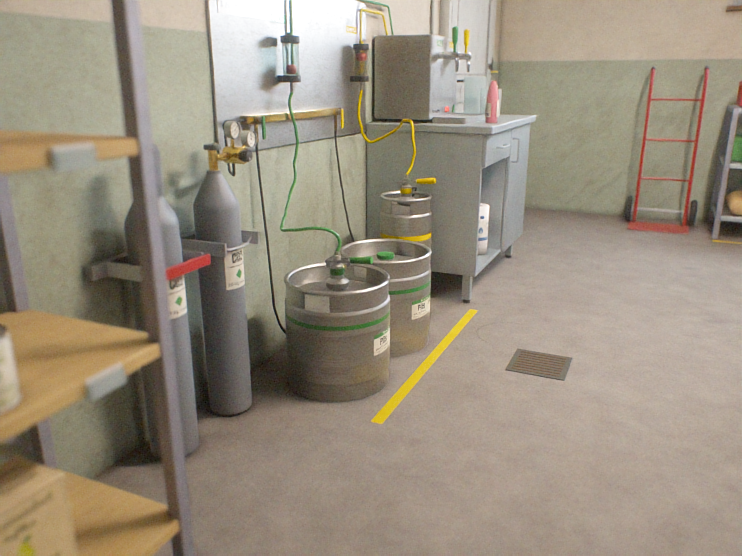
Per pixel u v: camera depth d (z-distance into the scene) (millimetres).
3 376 998
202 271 1954
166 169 1885
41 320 1385
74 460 1705
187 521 1416
